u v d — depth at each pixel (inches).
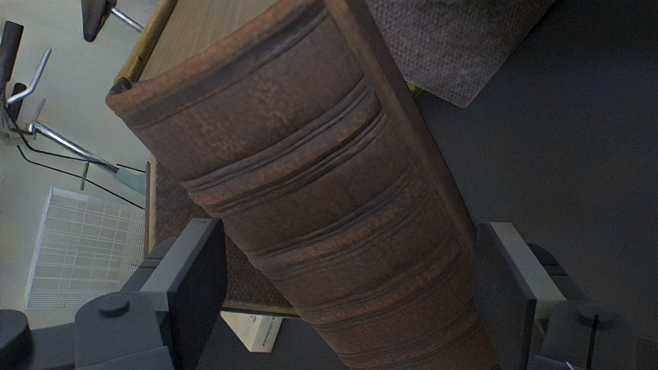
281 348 21.37
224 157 5.23
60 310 58.33
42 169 63.23
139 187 52.19
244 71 4.67
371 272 6.29
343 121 5.19
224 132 5.03
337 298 6.60
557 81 14.23
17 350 3.24
